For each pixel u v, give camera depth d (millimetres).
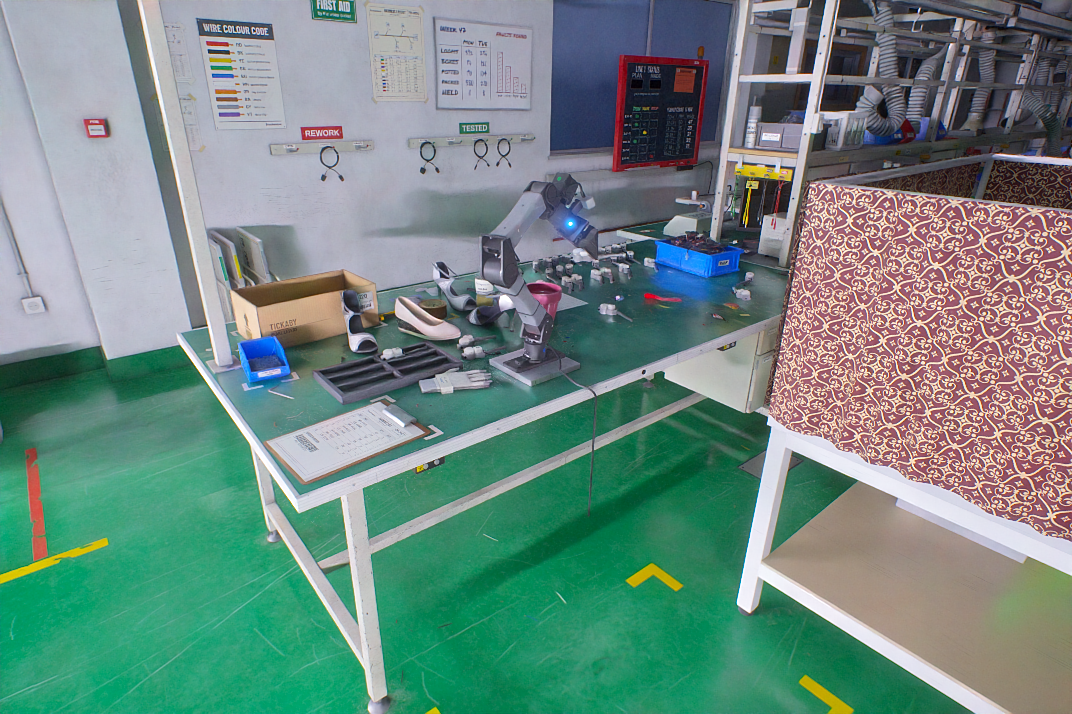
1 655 1795
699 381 2622
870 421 1454
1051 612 1679
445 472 2679
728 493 2558
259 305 2042
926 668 1533
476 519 2387
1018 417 1217
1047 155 4777
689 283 2609
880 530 1988
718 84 6419
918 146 3375
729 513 2436
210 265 1664
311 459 1332
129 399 3278
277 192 3953
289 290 2095
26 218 3207
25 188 3166
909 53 8807
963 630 1619
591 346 1951
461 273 5072
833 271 1424
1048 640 1592
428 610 1966
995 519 1319
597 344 1967
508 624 1918
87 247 3192
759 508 1808
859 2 7519
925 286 1284
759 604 2003
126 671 1750
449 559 2182
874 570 1821
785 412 1618
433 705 1663
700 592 2049
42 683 1713
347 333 2035
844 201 1368
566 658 1805
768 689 1717
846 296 1425
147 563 2149
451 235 4891
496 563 2165
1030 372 1187
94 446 2846
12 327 3317
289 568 2133
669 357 1875
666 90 5760
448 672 1757
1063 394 1153
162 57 1451
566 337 2017
